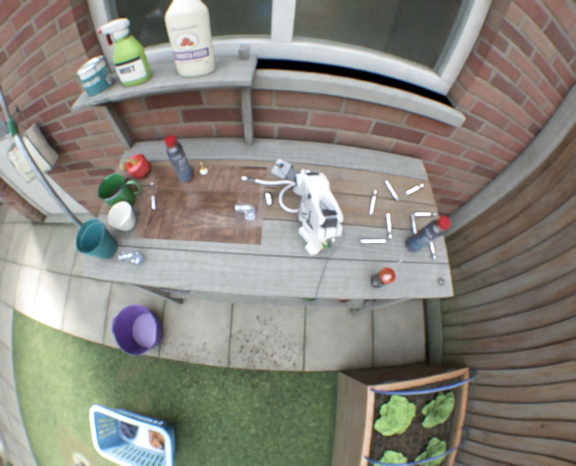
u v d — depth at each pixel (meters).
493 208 0.888
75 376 1.144
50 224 1.553
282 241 0.663
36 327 1.221
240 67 0.466
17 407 0.832
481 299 0.946
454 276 1.197
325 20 1.303
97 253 0.550
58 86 0.460
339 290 0.620
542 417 0.259
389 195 0.740
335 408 1.207
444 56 0.480
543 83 0.243
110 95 0.437
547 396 0.297
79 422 1.004
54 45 0.286
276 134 0.802
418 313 1.430
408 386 0.839
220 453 1.071
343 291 0.619
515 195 0.725
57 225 1.553
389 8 1.062
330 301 1.224
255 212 0.692
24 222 1.547
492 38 0.257
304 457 1.082
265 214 0.692
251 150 0.780
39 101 0.475
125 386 1.178
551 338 0.415
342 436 1.005
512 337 0.670
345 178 0.754
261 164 0.759
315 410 1.202
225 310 1.403
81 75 0.355
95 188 1.114
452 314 1.166
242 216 0.686
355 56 0.549
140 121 0.715
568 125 0.244
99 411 0.929
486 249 0.943
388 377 0.980
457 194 1.020
